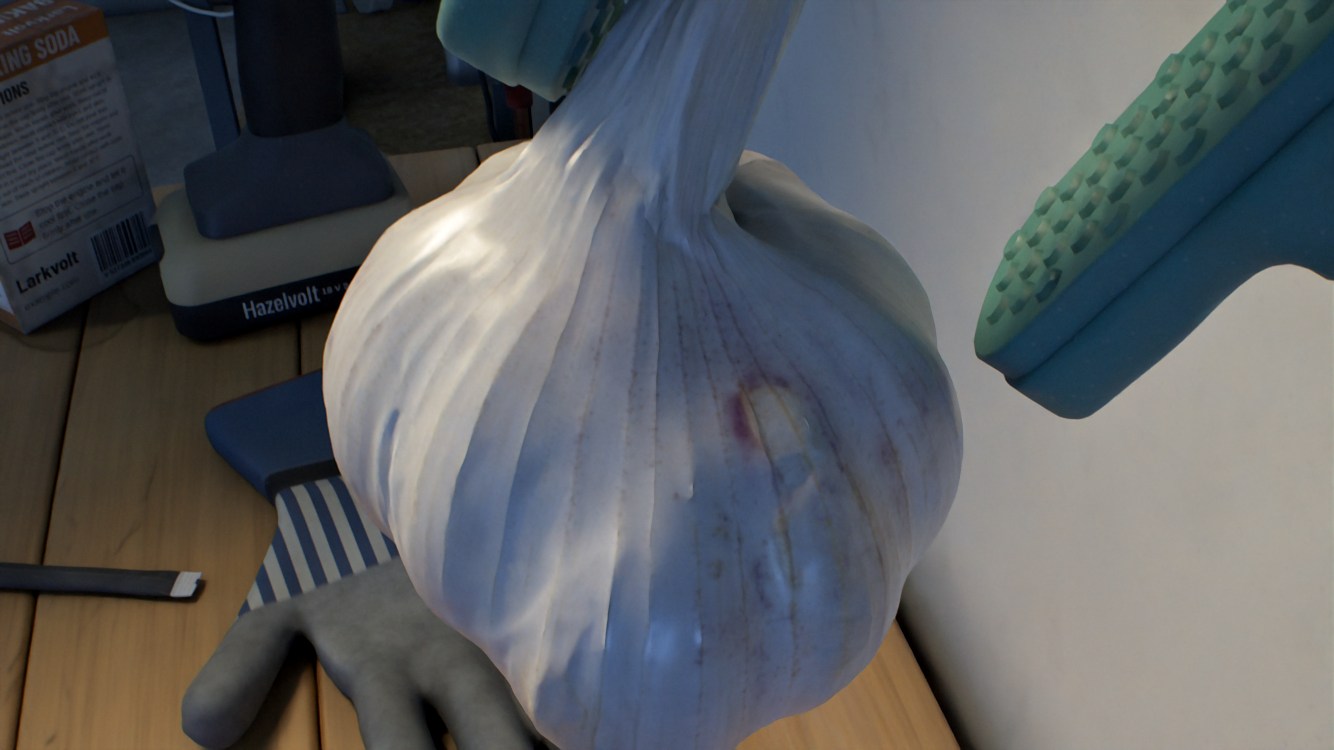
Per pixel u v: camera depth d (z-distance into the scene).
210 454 0.492
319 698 0.409
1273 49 0.077
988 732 0.423
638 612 0.090
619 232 0.090
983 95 0.342
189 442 0.497
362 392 0.100
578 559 0.091
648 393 0.090
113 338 0.547
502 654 0.099
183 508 0.469
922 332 0.103
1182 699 0.299
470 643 0.405
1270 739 0.267
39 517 0.462
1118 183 0.092
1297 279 0.232
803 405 0.093
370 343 0.099
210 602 0.435
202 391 0.522
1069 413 0.105
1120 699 0.330
